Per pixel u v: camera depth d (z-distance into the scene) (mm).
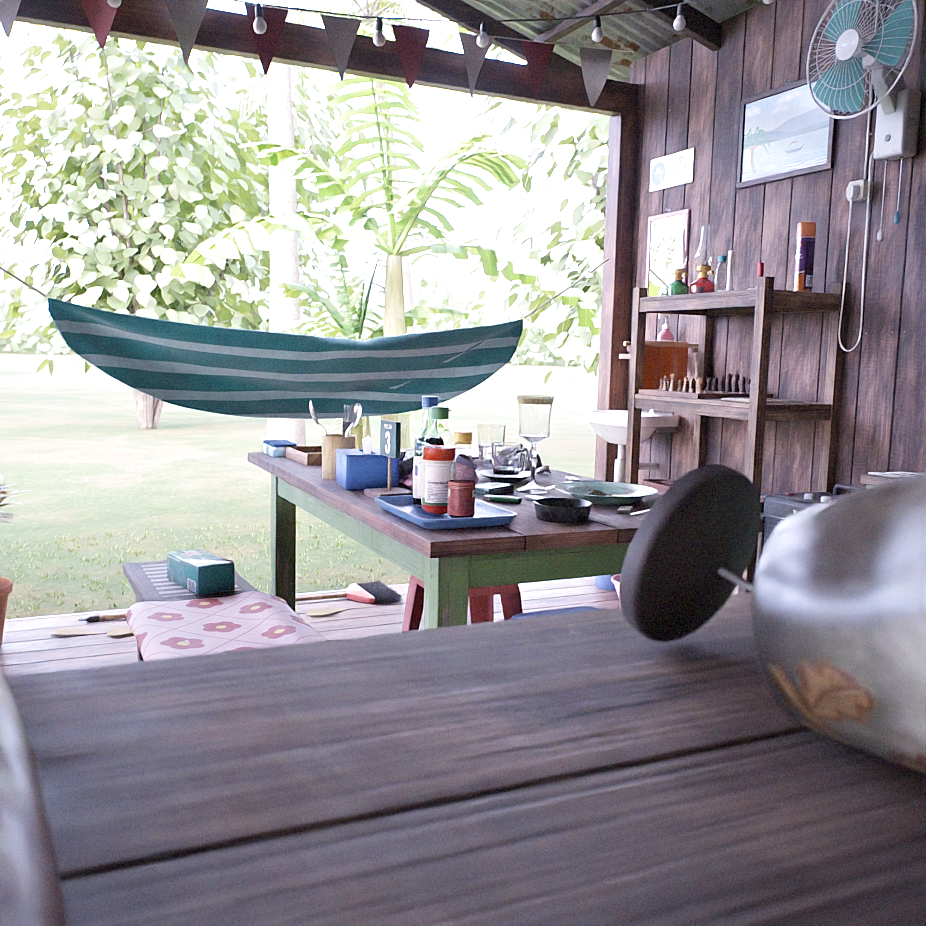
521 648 386
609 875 219
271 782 261
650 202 4181
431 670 357
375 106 5769
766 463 3567
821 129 3270
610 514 1788
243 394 3704
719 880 218
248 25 3478
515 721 309
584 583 4277
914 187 2945
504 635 404
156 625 1966
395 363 3870
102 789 255
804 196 3359
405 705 321
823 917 204
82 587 3976
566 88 4078
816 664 266
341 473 2041
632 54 4303
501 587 2532
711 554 372
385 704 321
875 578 253
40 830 187
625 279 4307
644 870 221
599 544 1628
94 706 313
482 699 328
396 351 3815
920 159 2923
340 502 1907
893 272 3025
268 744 286
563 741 294
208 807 246
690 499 362
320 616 3639
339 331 6698
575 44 4353
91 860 219
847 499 284
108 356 3422
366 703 322
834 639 260
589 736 299
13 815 182
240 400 3688
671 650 389
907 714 246
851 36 2803
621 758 283
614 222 4266
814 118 3297
